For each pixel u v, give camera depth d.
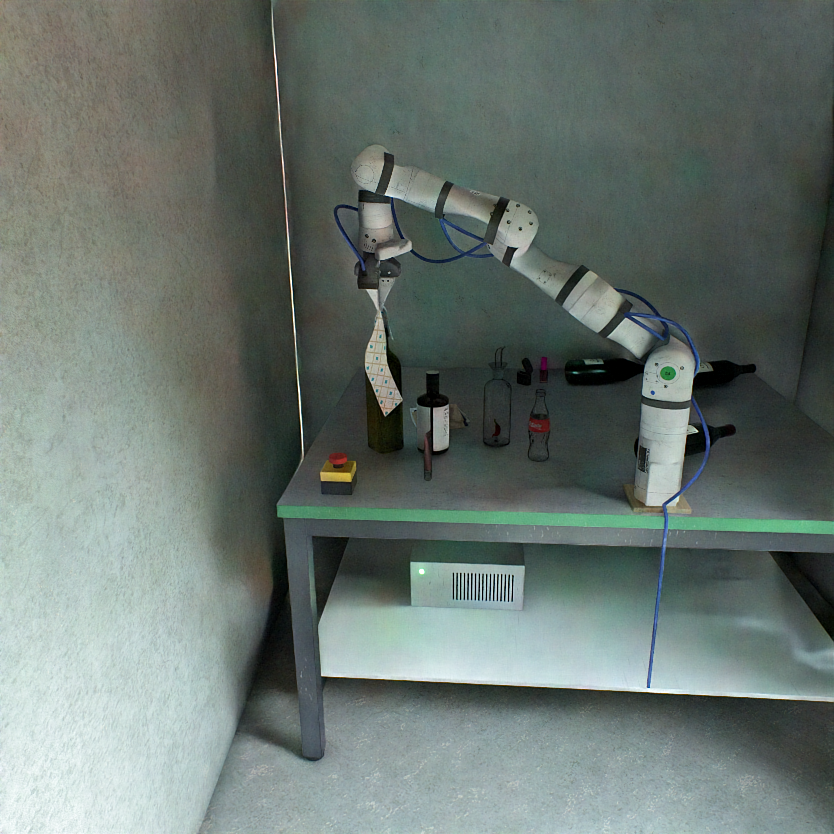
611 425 1.984
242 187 1.943
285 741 1.852
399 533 1.559
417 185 1.451
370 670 1.763
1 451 0.894
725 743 1.829
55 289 1.016
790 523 1.464
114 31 1.197
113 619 1.194
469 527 1.540
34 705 0.967
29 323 0.953
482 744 1.834
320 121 2.371
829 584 2.387
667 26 2.243
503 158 2.387
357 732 1.877
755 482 1.629
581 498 1.563
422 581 1.982
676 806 1.654
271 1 2.261
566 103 2.325
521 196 2.425
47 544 0.996
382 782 1.726
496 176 2.407
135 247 1.276
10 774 0.915
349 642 1.866
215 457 1.717
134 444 1.272
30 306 0.955
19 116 0.932
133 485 1.269
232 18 1.853
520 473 1.690
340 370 2.650
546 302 2.539
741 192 2.395
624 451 1.809
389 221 1.535
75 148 1.071
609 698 1.984
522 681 1.720
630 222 2.439
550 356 2.603
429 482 1.649
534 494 1.584
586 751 1.809
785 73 2.274
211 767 1.694
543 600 2.032
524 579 2.134
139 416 1.293
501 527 1.533
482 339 2.592
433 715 1.931
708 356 2.581
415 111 2.350
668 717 1.915
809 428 1.945
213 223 1.701
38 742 0.977
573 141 2.362
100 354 1.147
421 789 1.706
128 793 1.253
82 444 1.091
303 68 2.320
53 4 1.013
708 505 1.525
